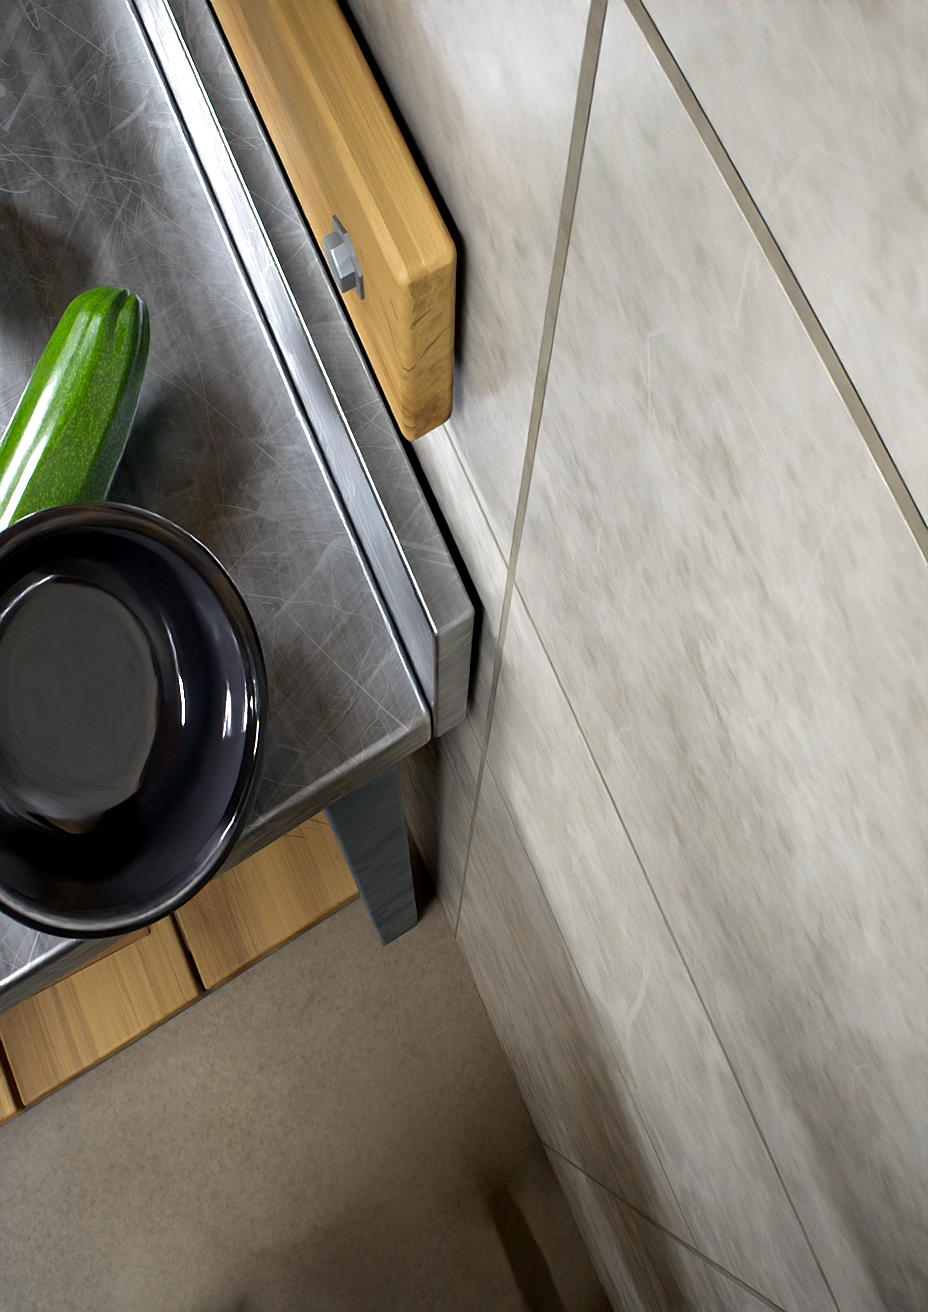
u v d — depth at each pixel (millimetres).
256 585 482
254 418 498
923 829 155
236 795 415
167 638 454
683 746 244
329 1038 1271
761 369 151
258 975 1283
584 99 170
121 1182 1228
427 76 235
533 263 219
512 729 434
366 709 472
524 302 233
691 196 151
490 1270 1222
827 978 213
